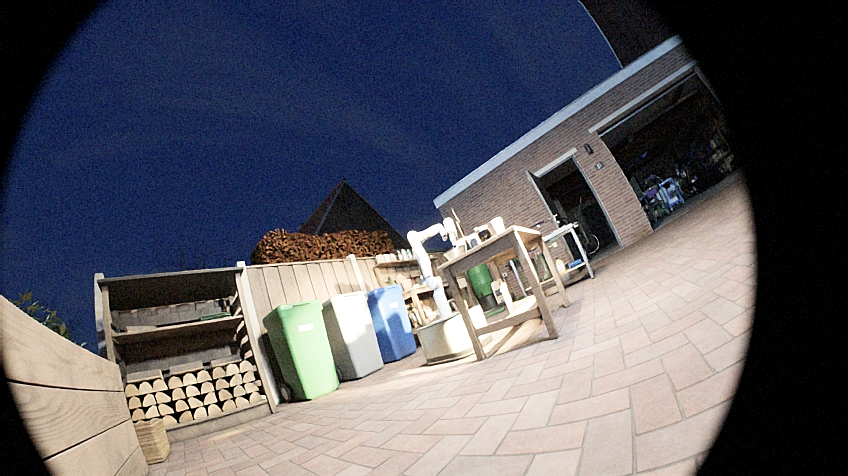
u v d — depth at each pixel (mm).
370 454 716
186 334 1988
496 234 1349
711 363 219
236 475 718
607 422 345
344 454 768
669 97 2818
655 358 413
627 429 285
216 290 2256
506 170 5054
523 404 651
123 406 746
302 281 3174
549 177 6301
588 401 463
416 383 1513
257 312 2648
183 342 1986
